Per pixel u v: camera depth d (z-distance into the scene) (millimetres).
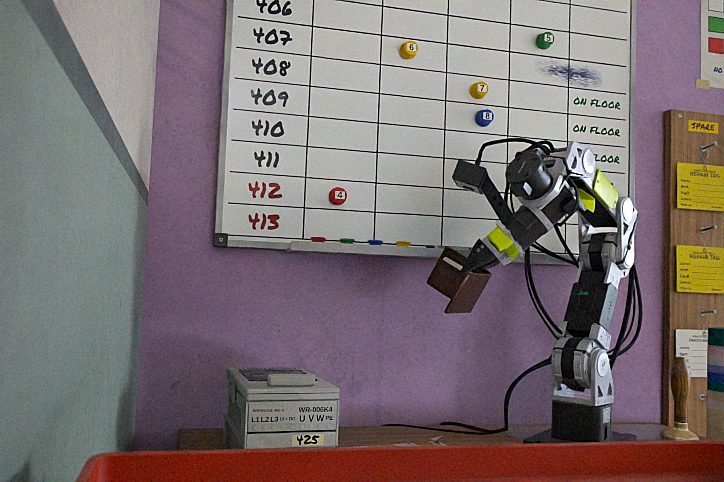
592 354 1064
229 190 1149
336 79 1204
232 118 1157
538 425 1248
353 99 1210
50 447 410
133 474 364
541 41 1292
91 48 480
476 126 1264
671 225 1346
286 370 994
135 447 1104
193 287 1140
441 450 406
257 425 824
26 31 303
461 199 1249
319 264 1193
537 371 1282
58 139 385
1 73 269
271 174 1167
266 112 1171
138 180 922
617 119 1337
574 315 1118
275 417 831
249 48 1170
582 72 1323
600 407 1054
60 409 436
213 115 1163
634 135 1340
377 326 1212
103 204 586
